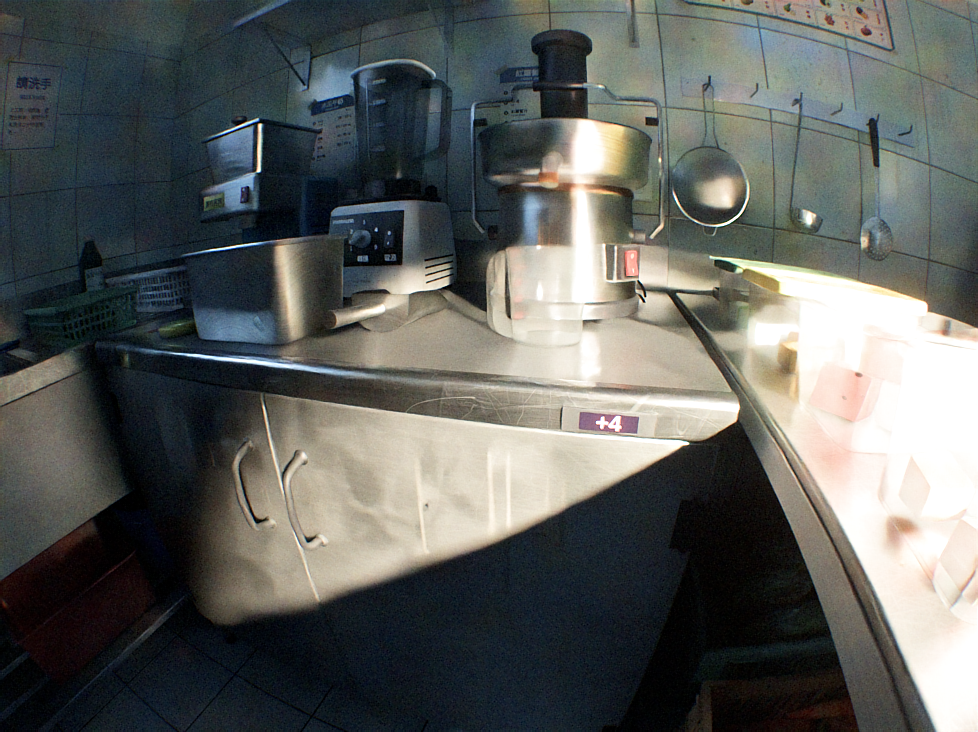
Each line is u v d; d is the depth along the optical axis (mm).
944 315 706
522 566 452
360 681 654
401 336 543
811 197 768
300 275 518
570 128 485
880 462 212
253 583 640
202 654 804
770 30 662
